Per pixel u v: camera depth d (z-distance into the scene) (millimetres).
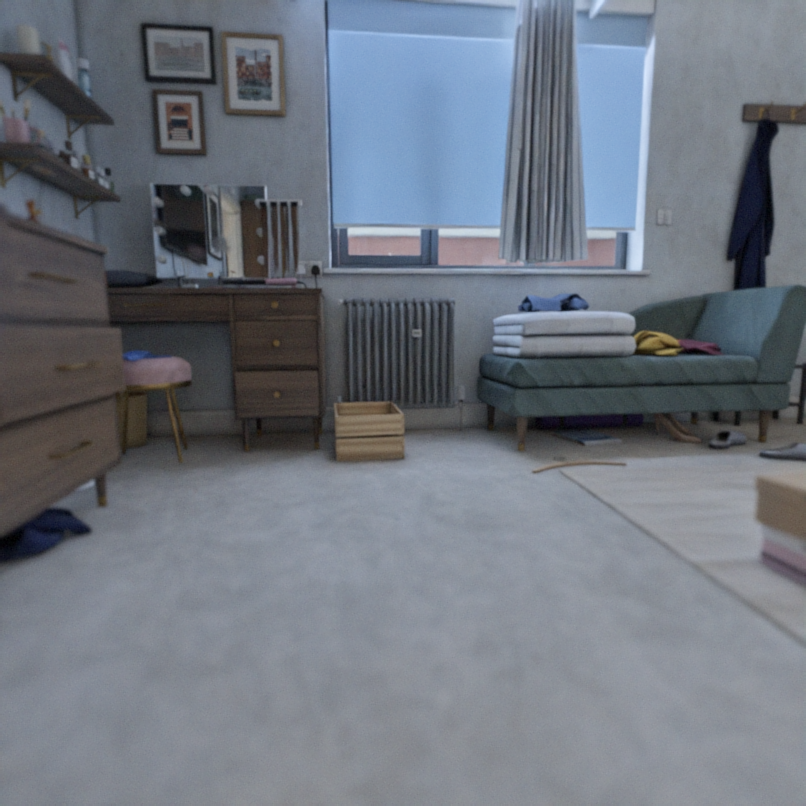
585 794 629
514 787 639
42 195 2171
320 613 1035
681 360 2368
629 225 2980
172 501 1726
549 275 2924
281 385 2323
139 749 702
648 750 693
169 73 2551
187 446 2455
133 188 2620
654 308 2866
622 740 710
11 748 705
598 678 837
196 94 2571
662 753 688
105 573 1215
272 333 2335
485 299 2903
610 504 1642
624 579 1165
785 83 2921
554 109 2612
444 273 2830
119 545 1374
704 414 3136
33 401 1174
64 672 862
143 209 2639
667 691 805
